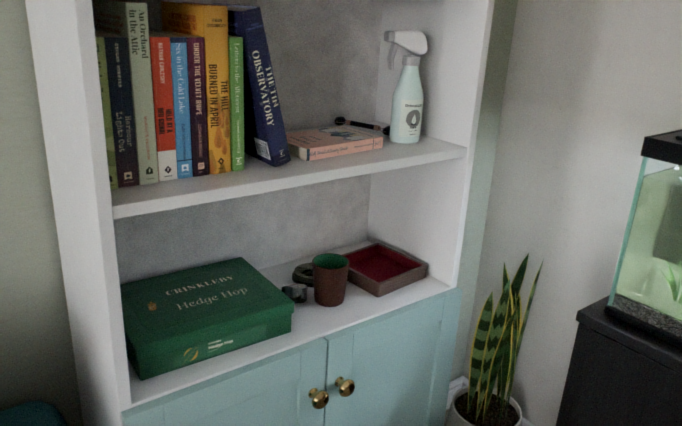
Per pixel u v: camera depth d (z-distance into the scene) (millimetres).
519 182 1601
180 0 950
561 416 1155
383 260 1279
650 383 991
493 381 1458
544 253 1575
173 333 871
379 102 1269
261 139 897
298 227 1254
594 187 1423
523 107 1547
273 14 1059
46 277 987
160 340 852
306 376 980
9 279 951
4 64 852
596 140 1397
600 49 1349
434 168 1168
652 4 1239
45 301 998
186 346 883
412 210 1244
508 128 1599
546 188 1534
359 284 1161
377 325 1054
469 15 1030
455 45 1068
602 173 1399
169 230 1068
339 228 1329
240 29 807
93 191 692
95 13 817
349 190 1311
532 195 1574
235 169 869
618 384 1041
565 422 1150
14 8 838
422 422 1265
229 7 861
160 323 895
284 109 1138
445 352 1219
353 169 929
